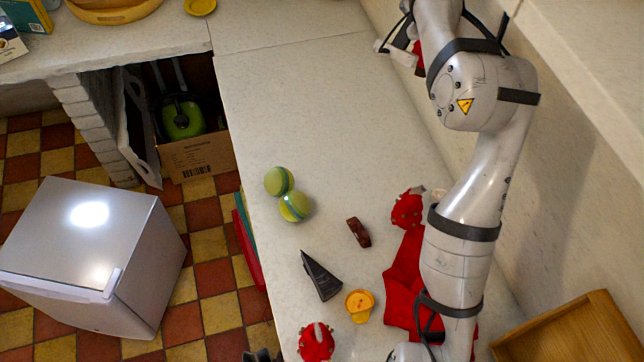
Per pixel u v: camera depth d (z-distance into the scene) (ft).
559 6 1.033
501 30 1.728
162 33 4.907
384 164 4.099
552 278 2.997
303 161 4.086
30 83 7.052
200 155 6.485
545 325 2.928
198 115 6.851
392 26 4.582
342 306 3.400
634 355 2.330
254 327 5.800
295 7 5.216
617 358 2.502
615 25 1.004
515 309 3.437
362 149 4.178
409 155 4.160
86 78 5.223
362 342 3.267
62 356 5.534
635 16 1.023
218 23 5.024
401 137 4.268
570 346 2.770
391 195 3.928
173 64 6.493
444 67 1.732
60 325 5.726
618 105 0.877
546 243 2.975
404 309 3.295
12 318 5.753
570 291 2.852
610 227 2.421
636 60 0.947
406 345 2.207
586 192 2.531
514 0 1.083
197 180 6.930
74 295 4.363
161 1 5.124
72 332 5.690
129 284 4.669
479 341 3.301
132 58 4.795
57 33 4.845
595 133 2.376
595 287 2.631
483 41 1.722
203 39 4.879
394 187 3.972
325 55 4.818
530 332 3.045
